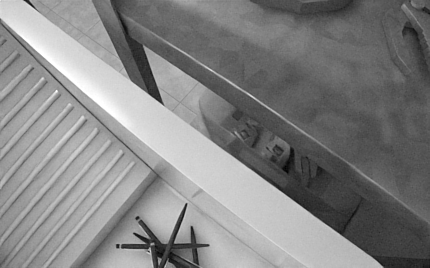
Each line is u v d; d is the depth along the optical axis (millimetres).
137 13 210
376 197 174
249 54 195
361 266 161
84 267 401
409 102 182
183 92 1204
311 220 173
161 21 206
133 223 428
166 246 394
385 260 325
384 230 387
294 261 181
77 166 355
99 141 367
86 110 353
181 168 186
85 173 362
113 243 416
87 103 273
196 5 212
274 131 201
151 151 208
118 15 217
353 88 185
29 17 238
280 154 557
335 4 206
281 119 180
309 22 207
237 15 208
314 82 187
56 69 224
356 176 171
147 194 445
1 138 299
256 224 172
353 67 192
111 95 206
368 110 179
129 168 391
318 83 186
